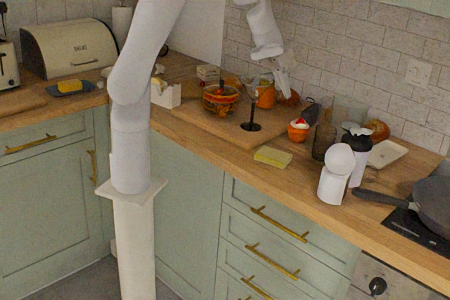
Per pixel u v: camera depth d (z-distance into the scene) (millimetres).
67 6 1968
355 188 998
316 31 1609
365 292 1030
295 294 1270
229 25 1910
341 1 1497
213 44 2028
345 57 1556
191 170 1465
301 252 1200
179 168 1512
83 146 1679
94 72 1840
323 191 1084
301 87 1738
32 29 1747
